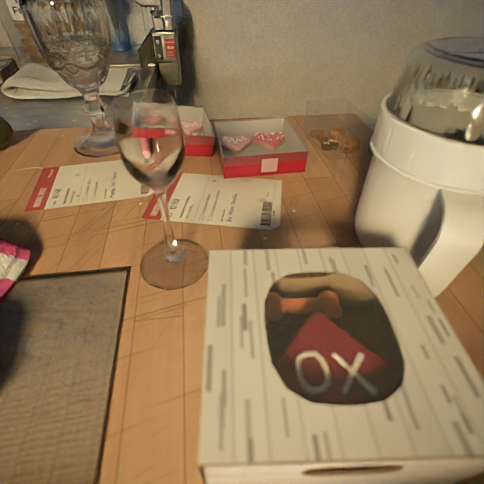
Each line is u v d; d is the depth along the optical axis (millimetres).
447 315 237
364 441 121
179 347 217
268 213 325
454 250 182
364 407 130
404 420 126
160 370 205
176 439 176
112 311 234
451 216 178
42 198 343
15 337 218
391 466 166
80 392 191
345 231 306
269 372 140
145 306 242
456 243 179
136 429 180
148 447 173
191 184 363
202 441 120
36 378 197
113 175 377
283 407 130
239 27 946
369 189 246
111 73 657
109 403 190
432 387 136
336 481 145
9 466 164
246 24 943
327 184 365
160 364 208
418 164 194
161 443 175
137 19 912
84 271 267
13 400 188
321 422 125
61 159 405
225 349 148
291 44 989
